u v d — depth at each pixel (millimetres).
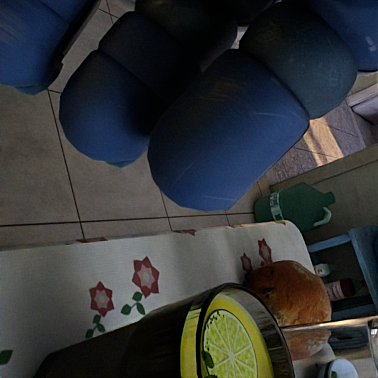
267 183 2593
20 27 60
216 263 474
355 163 2349
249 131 51
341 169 2385
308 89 51
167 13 60
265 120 51
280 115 51
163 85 61
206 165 52
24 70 63
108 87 60
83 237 1389
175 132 53
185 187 53
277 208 2249
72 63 1626
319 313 483
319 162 3486
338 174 2397
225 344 231
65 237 1334
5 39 60
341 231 2387
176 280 413
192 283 430
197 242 460
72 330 309
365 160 2324
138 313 362
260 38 52
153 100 61
